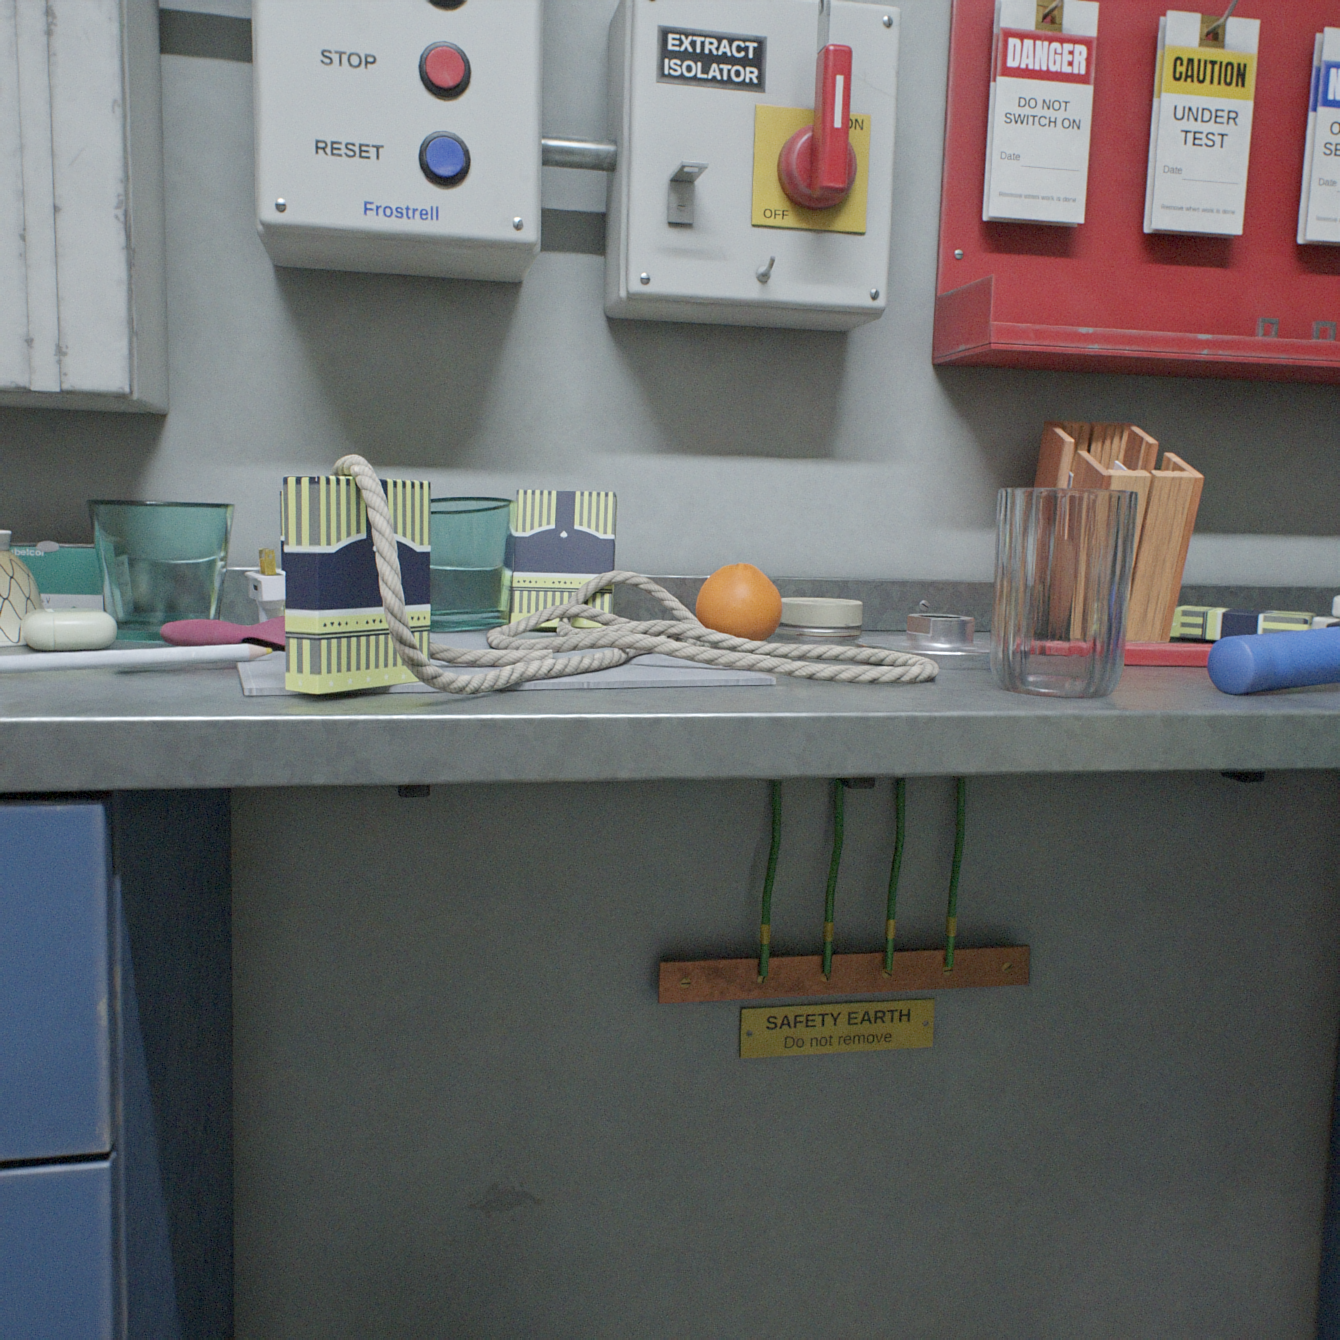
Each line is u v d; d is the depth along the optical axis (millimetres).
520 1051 971
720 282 848
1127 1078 1084
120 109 722
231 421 876
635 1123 997
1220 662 664
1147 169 984
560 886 962
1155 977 1078
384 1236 967
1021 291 975
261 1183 943
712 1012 1000
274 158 755
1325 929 1106
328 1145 949
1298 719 614
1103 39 964
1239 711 608
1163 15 972
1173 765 603
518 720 537
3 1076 515
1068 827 1044
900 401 972
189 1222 726
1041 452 959
